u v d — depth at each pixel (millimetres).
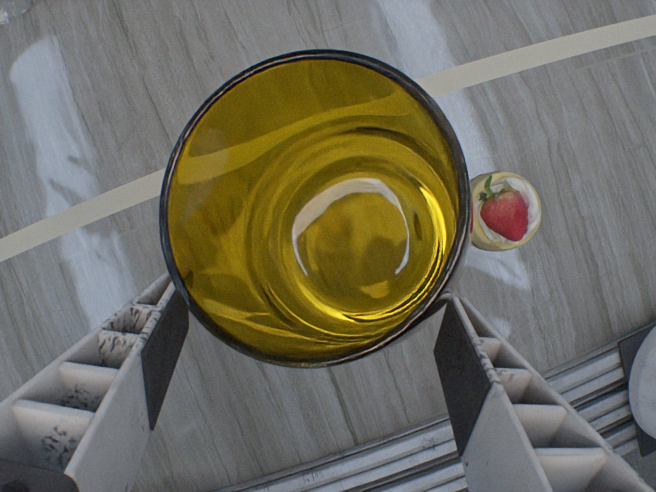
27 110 476
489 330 121
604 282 488
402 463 468
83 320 490
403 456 473
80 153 479
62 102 476
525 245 485
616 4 469
